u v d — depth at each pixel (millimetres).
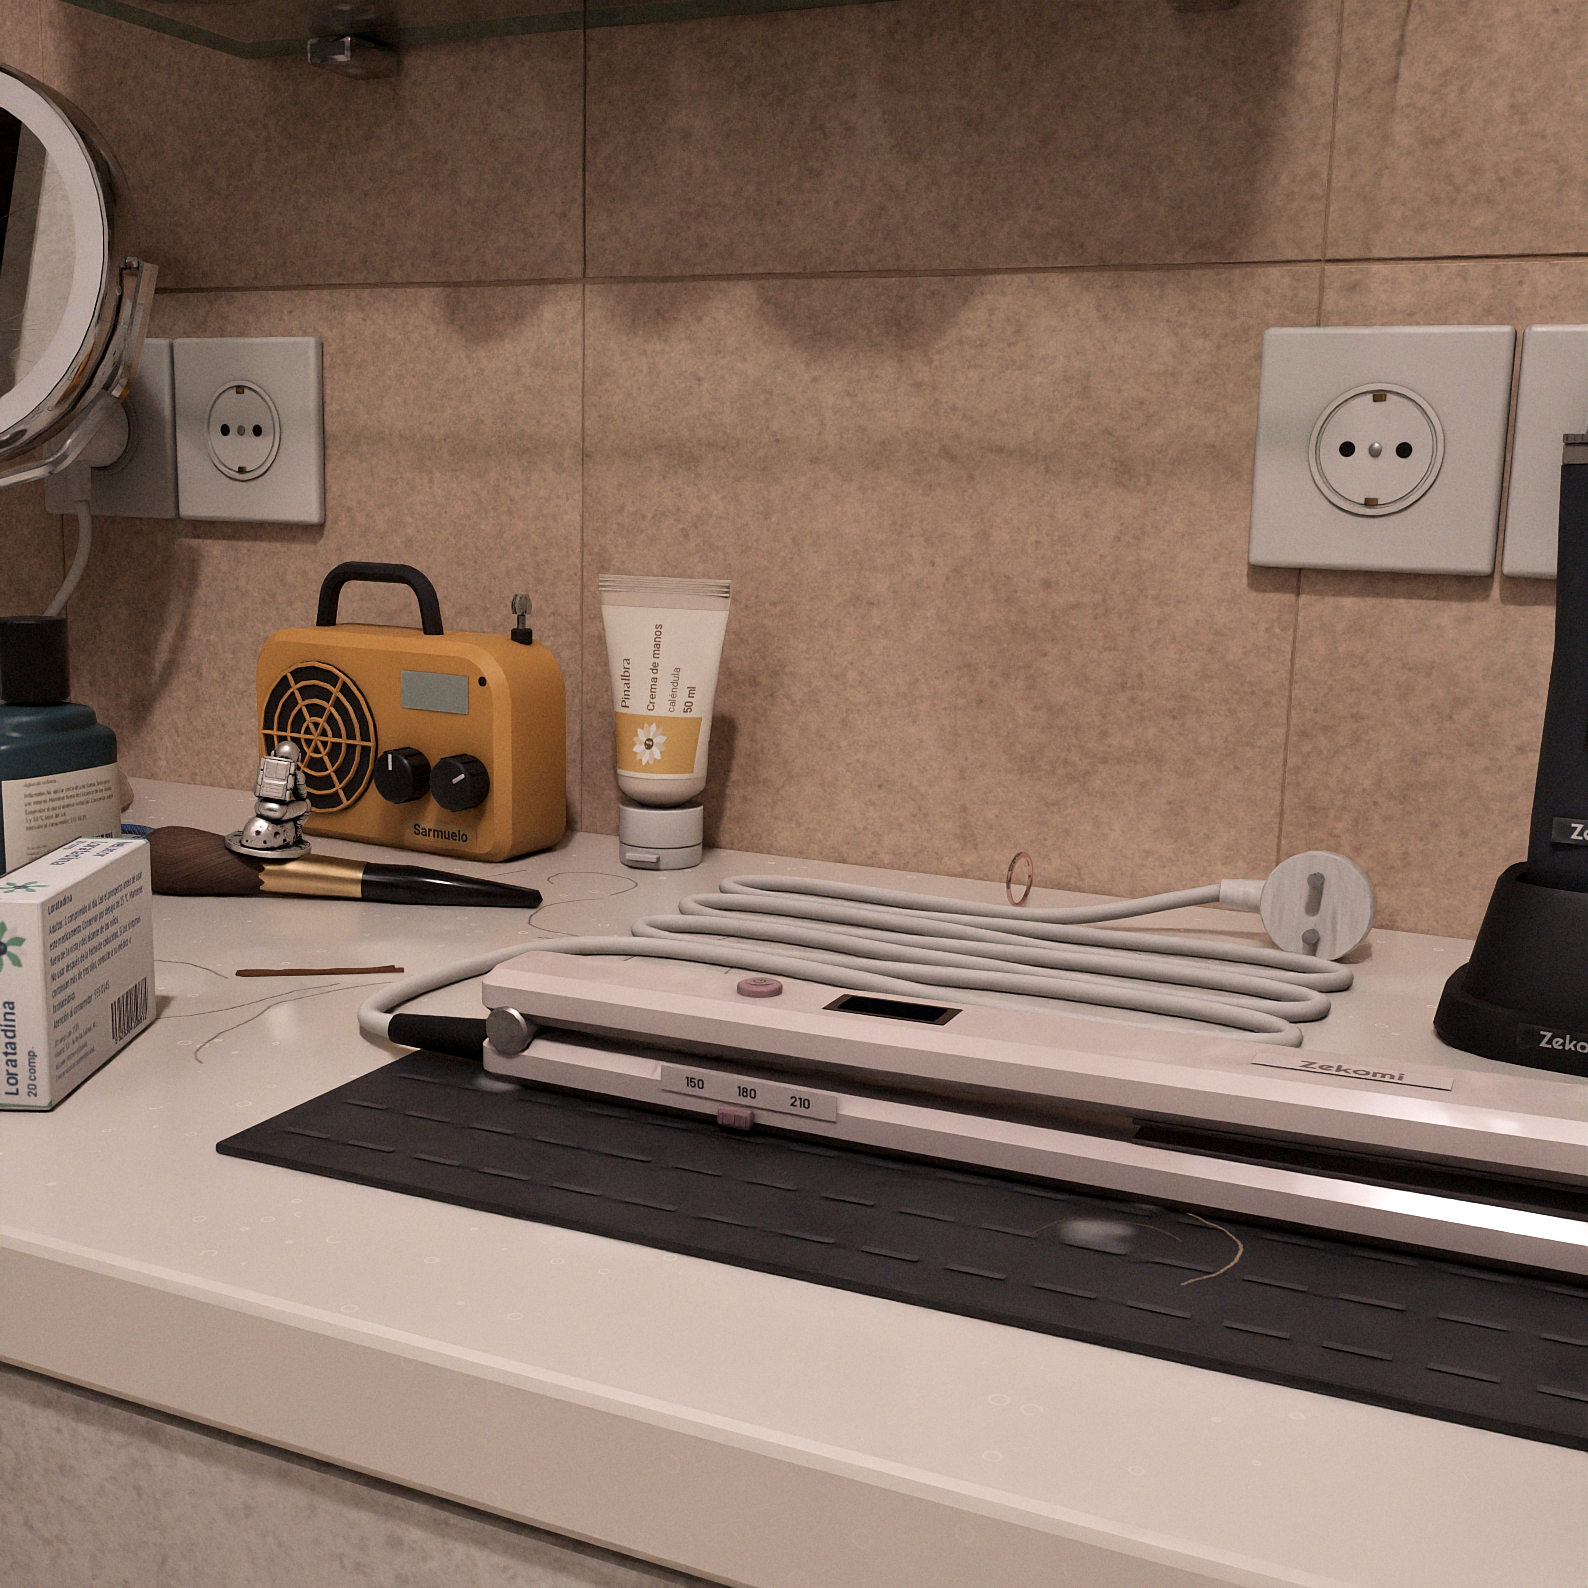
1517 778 632
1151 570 676
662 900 669
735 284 729
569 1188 389
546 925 627
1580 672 499
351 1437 334
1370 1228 368
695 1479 303
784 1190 392
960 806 722
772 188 717
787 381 726
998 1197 391
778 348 726
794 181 712
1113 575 682
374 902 654
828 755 743
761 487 738
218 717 878
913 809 731
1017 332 684
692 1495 304
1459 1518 278
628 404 758
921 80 685
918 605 717
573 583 782
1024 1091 394
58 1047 437
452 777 705
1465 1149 358
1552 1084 373
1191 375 659
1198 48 641
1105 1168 389
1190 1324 334
